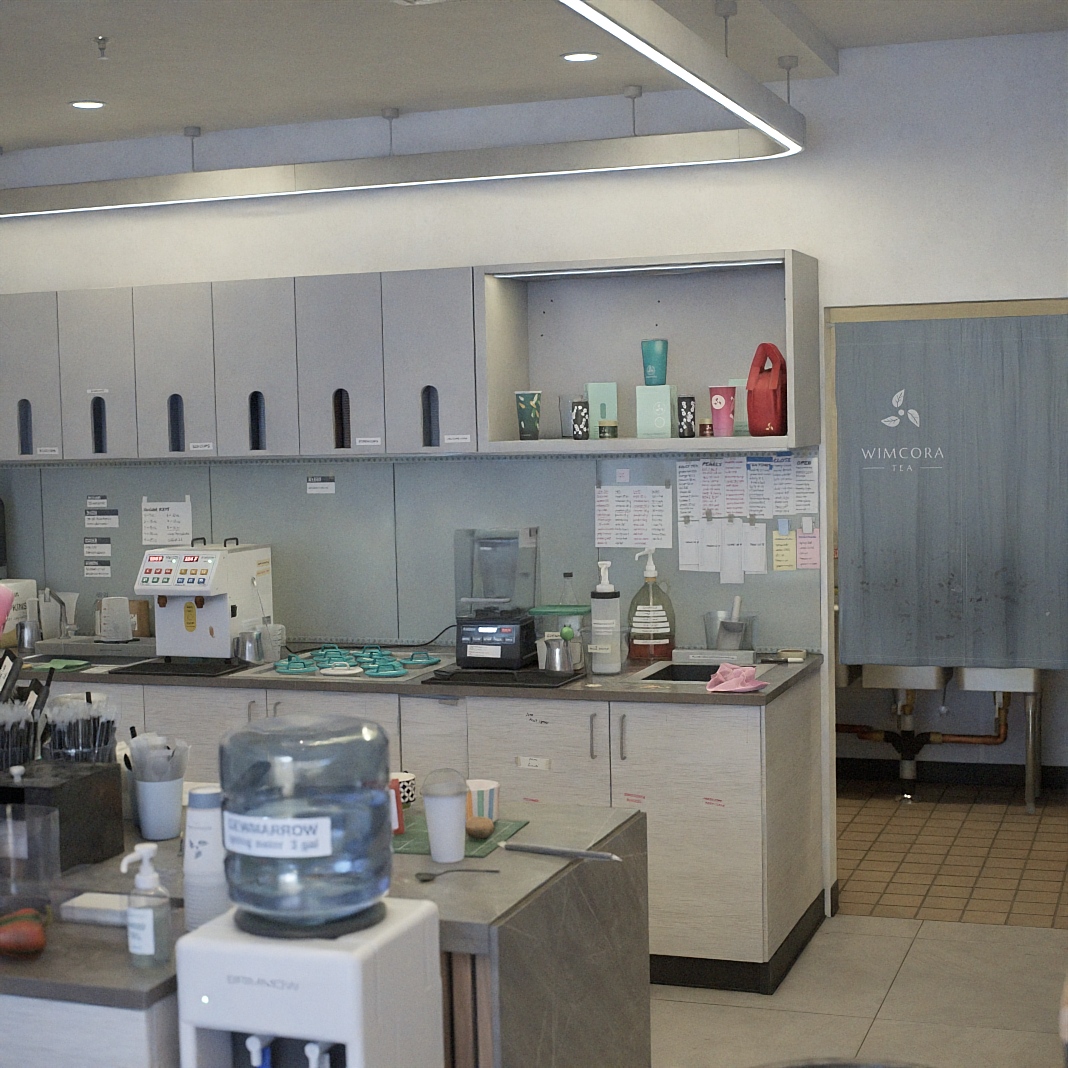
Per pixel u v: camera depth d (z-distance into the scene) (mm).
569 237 6243
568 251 6248
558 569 6335
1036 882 6457
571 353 6251
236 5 4670
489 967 2969
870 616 6041
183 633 6145
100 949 2854
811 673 5899
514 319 6168
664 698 5301
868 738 7897
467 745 5562
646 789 5362
